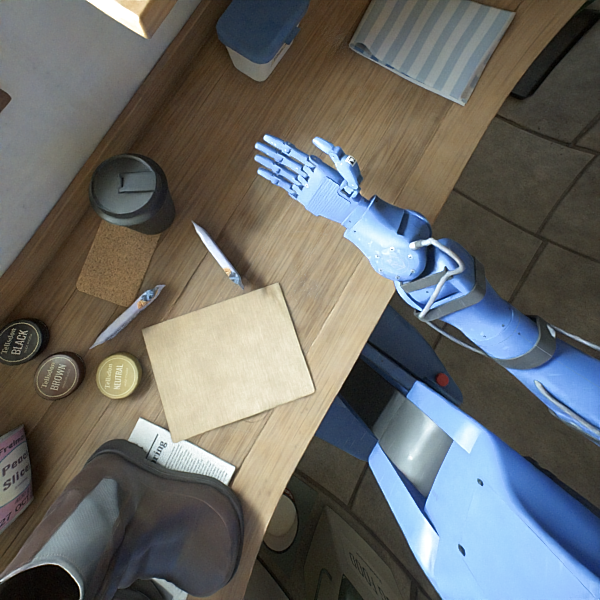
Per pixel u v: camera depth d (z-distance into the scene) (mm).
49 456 626
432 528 508
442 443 609
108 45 525
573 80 1679
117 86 593
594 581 391
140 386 640
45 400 637
